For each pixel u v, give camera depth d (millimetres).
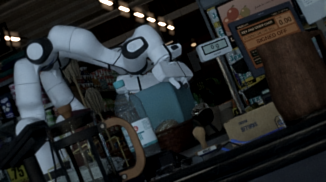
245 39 3352
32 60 2898
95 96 7237
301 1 3549
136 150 1422
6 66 7348
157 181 1087
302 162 1032
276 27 3397
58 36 2935
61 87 3526
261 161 1043
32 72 2966
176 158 1630
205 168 1061
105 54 3013
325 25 3649
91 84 8813
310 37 1369
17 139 1893
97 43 2984
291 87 1329
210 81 20580
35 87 2965
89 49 2944
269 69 1360
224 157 1055
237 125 1699
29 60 2905
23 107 2976
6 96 7735
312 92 1320
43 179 1919
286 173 1039
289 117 1353
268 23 3396
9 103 7291
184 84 2882
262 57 1364
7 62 7380
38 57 2892
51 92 3523
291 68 1331
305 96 1321
